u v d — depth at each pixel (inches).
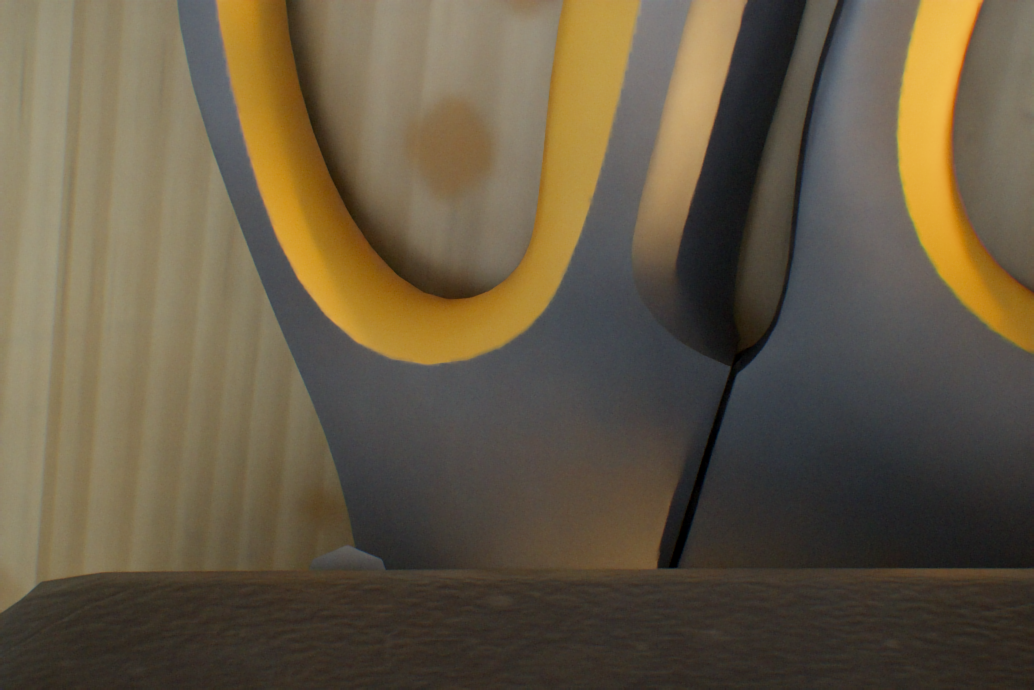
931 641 2.00
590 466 6.09
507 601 2.09
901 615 2.06
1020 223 6.32
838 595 2.10
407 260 6.68
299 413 6.84
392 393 6.14
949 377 5.91
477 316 6.13
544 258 6.01
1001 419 5.91
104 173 6.79
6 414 7.02
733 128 6.01
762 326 6.52
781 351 5.98
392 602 2.09
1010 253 6.35
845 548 6.05
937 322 5.90
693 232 6.05
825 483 6.02
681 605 2.08
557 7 6.43
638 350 6.00
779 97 6.37
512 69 6.49
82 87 6.74
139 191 6.78
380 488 6.23
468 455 6.13
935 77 5.85
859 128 5.84
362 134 6.62
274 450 6.88
